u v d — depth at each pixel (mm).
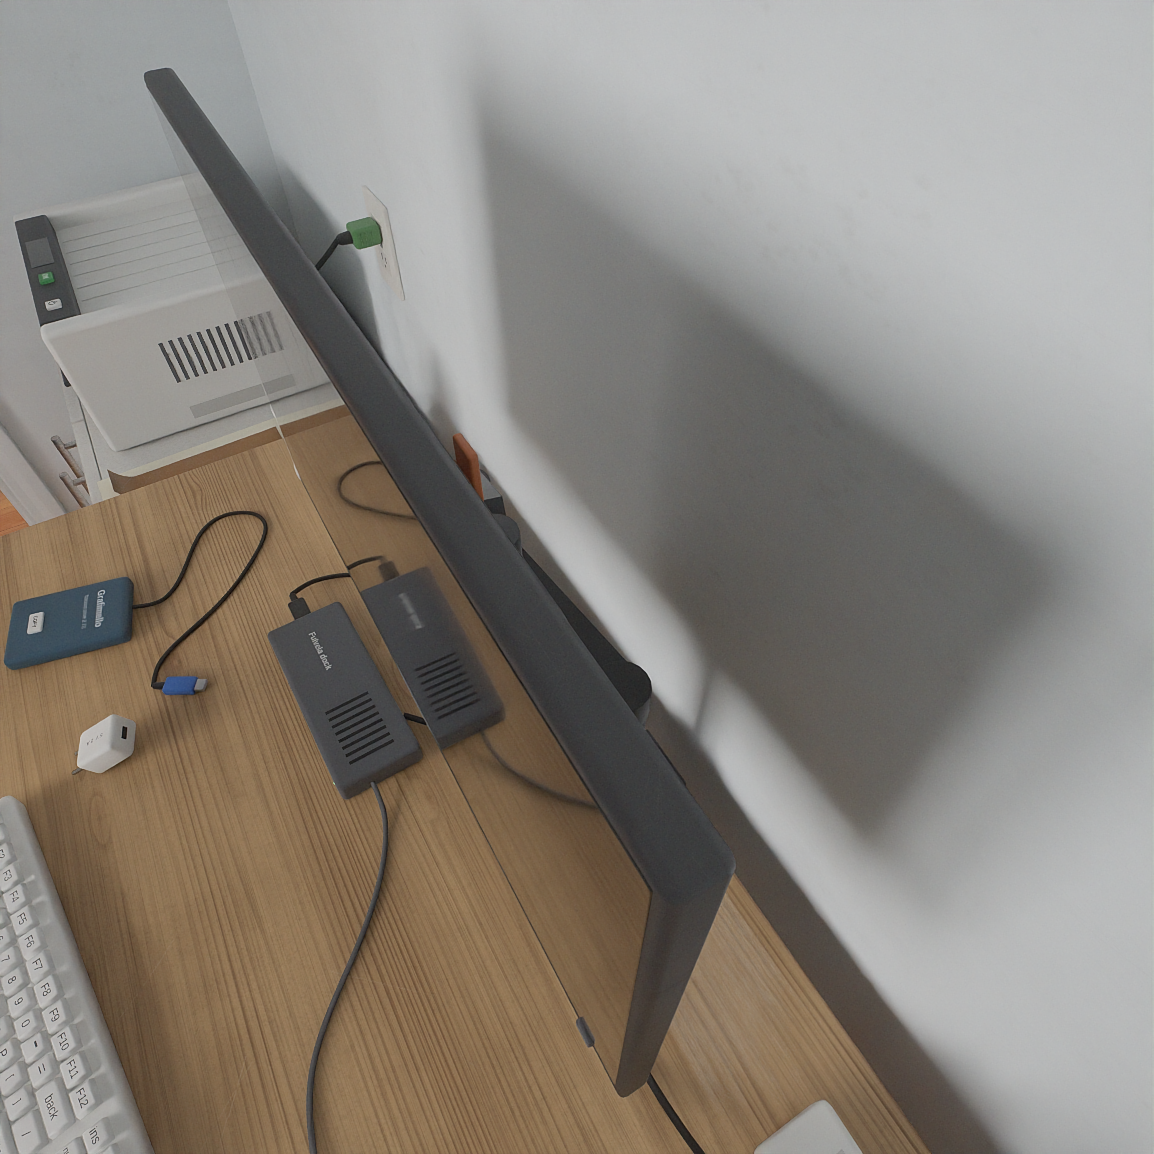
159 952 586
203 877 622
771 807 617
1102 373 253
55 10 1086
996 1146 518
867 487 372
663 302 463
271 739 699
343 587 809
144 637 773
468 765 389
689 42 357
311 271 304
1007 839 386
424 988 568
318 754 688
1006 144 251
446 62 592
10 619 769
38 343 1355
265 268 311
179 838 642
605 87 428
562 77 461
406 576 302
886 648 409
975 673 359
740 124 350
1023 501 299
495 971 574
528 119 517
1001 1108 493
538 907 367
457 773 469
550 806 223
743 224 375
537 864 304
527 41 479
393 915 601
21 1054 530
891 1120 513
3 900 595
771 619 500
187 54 1192
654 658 711
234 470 926
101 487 1023
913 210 290
